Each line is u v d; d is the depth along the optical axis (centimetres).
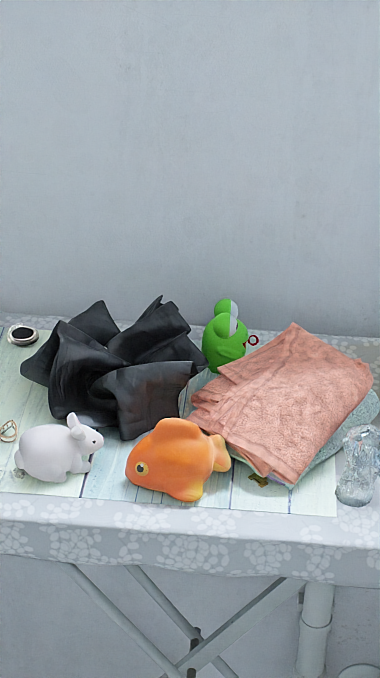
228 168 135.7
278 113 131.5
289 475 118.1
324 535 114.2
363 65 127.7
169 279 144.4
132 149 135.3
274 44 127.3
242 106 131.4
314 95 130.0
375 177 134.8
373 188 135.6
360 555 114.1
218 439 118.7
